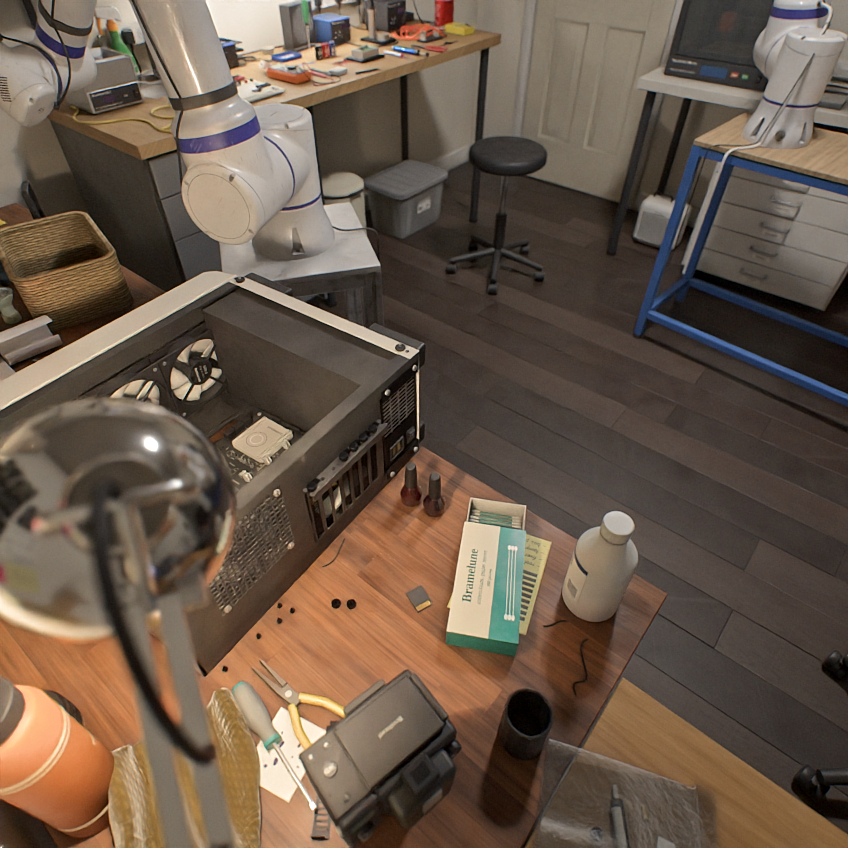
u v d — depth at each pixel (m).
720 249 2.628
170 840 0.248
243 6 2.294
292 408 0.934
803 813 0.610
